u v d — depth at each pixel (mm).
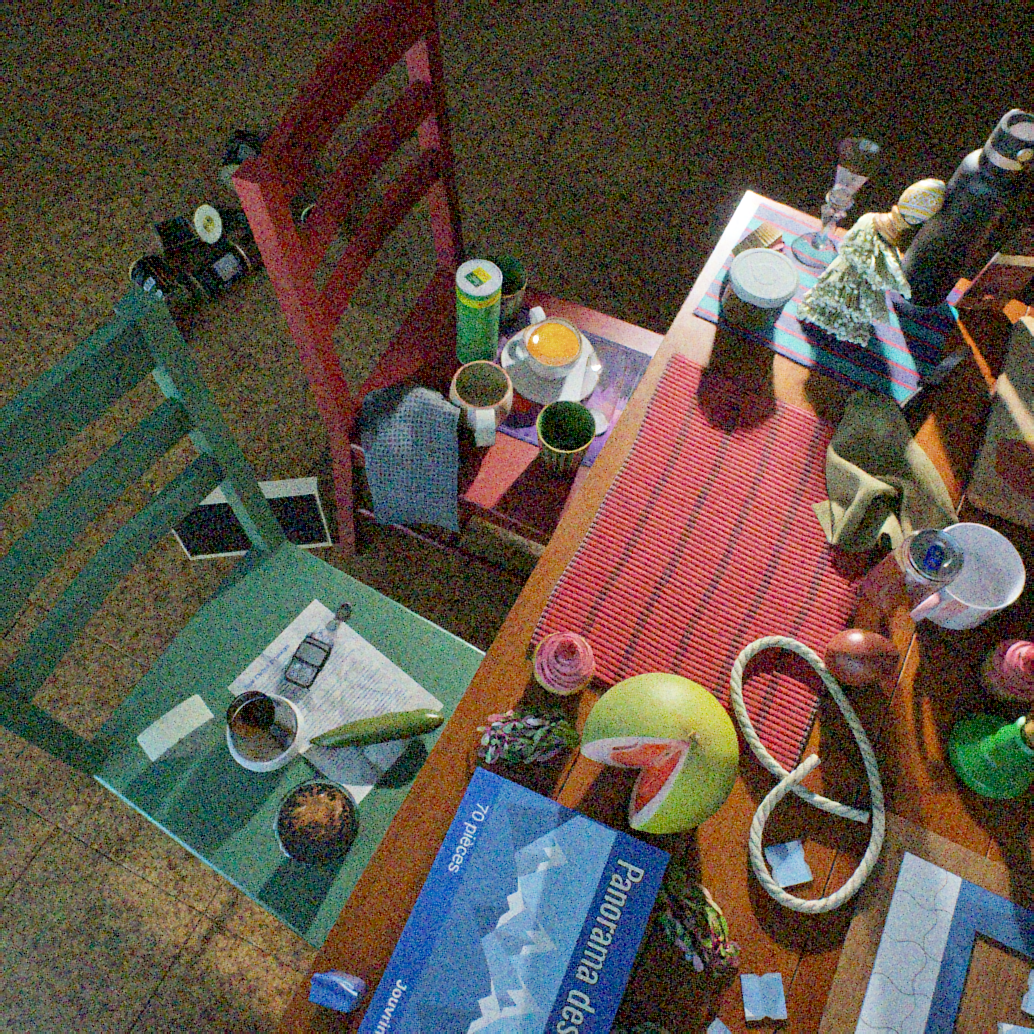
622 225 2253
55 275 2104
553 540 1053
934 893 905
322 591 1327
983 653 1021
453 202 1466
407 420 1384
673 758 856
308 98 1054
